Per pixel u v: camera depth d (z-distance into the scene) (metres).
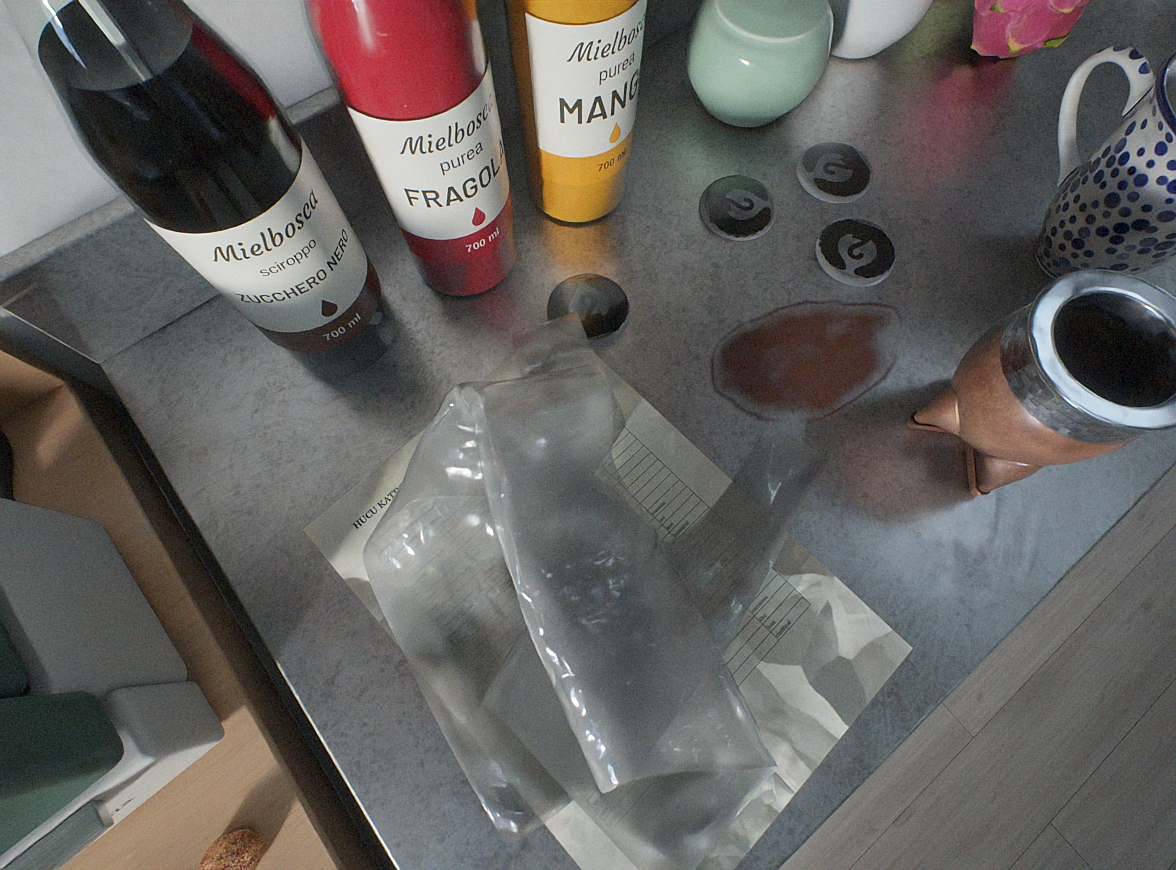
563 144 0.338
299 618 0.321
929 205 0.415
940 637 0.321
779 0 0.371
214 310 0.381
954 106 0.445
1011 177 0.424
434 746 0.301
